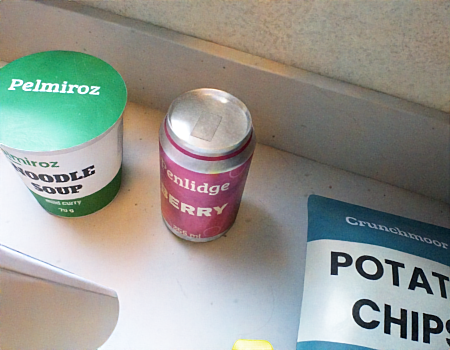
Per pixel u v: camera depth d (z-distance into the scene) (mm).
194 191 271
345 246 314
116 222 344
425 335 269
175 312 305
